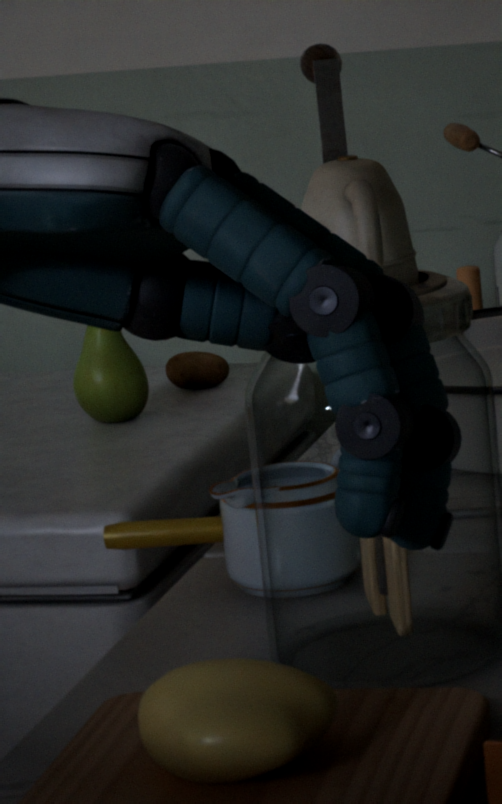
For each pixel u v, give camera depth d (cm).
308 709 101.0
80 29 221.9
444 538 48.2
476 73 212.6
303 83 217.0
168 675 102.7
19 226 47.8
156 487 169.4
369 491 46.1
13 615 165.5
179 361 202.1
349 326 46.1
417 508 47.8
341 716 108.1
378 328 46.8
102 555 162.2
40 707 166.2
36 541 163.4
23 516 164.4
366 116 216.0
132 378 190.6
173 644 127.8
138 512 163.9
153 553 165.4
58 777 103.7
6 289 51.8
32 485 172.8
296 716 100.0
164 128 47.9
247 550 134.3
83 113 48.0
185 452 179.0
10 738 167.3
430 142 214.8
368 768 101.2
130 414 191.3
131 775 103.0
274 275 46.5
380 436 46.0
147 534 146.7
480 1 211.4
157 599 165.7
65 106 223.6
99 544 162.2
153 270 52.4
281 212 48.8
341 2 214.8
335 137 124.5
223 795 99.6
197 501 176.1
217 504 181.5
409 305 48.0
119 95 222.0
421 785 98.7
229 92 219.1
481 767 105.3
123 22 220.7
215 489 134.5
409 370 48.0
